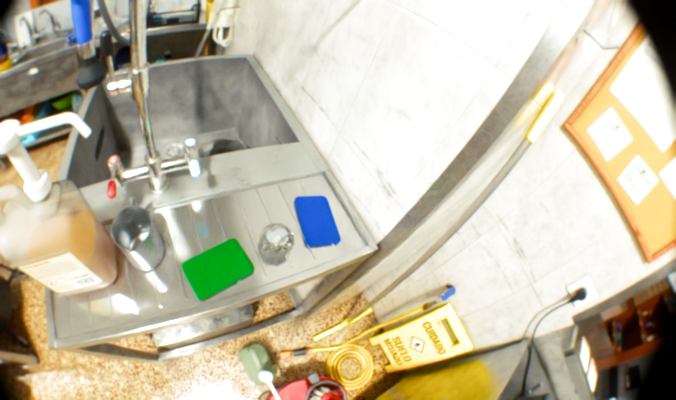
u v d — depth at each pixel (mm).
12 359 332
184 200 534
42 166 1096
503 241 664
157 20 1077
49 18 735
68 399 496
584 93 326
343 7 510
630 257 266
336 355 1157
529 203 562
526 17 194
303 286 1163
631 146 238
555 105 295
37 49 748
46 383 468
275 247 508
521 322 605
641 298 1064
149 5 391
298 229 597
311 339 1198
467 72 323
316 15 610
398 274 1158
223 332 1015
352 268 688
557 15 152
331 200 682
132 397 692
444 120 394
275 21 833
